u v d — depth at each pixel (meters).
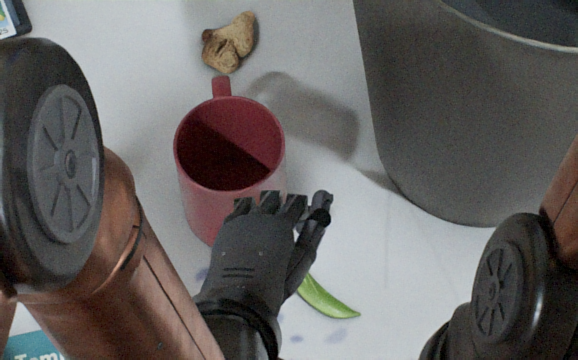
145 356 0.662
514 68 0.844
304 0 1.187
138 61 1.163
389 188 1.103
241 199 0.959
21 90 0.492
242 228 0.910
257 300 0.851
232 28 1.159
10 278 0.501
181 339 0.688
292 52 1.164
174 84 1.152
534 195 1.027
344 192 1.102
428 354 0.641
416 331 1.047
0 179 0.480
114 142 1.127
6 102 0.485
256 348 0.819
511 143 0.936
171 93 1.148
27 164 0.494
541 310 0.540
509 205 1.039
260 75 1.154
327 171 1.111
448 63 0.876
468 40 0.839
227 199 1.001
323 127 1.130
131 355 0.655
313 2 1.186
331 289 1.064
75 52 1.168
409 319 1.052
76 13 1.186
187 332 0.698
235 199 0.965
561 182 0.550
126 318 0.636
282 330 1.050
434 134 0.970
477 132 0.935
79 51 1.168
